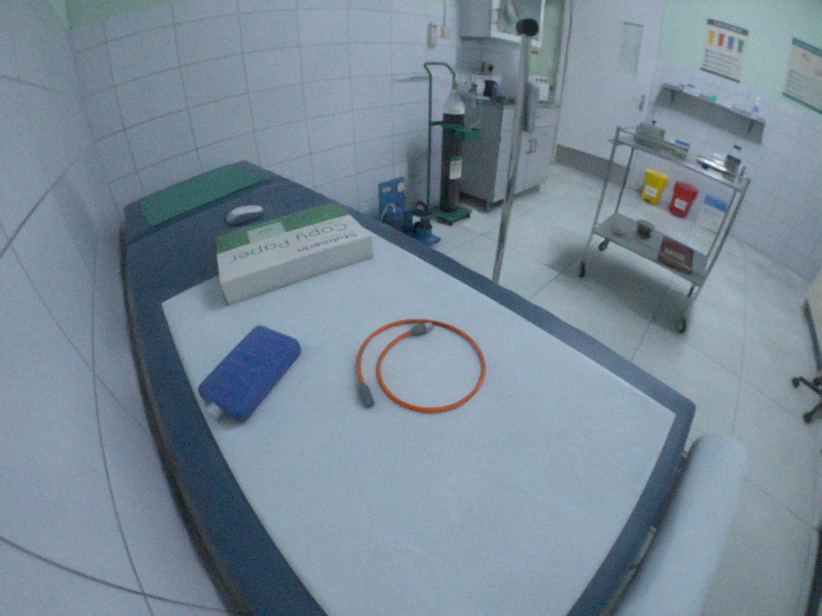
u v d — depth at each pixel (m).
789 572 0.522
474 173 2.396
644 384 0.447
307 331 0.532
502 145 2.143
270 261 0.595
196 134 1.258
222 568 0.348
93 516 0.168
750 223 2.341
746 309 1.656
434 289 0.614
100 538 0.158
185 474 0.345
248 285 0.579
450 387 0.451
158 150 1.168
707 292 1.788
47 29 0.347
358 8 1.397
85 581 0.111
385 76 1.764
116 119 0.960
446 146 2.049
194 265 0.697
